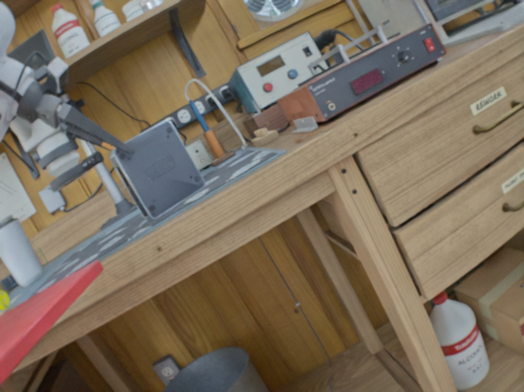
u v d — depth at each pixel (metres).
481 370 0.929
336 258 1.285
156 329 1.339
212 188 0.663
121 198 1.183
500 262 1.138
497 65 0.641
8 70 0.575
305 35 1.049
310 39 1.052
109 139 0.642
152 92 1.255
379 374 1.205
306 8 1.254
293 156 0.609
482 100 0.653
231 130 1.281
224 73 1.279
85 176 1.258
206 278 1.343
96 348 1.213
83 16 1.194
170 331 1.346
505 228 0.688
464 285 1.151
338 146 0.616
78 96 1.223
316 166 0.615
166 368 1.317
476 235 0.680
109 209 1.255
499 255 1.172
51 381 1.008
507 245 1.288
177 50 1.255
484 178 0.670
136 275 0.596
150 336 1.339
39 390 0.981
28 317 0.317
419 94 0.626
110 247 0.662
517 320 0.882
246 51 1.266
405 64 0.697
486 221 0.680
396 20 1.111
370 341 1.337
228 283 1.355
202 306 1.352
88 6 1.191
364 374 1.244
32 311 0.334
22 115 0.609
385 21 1.167
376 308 1.442
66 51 1.076
